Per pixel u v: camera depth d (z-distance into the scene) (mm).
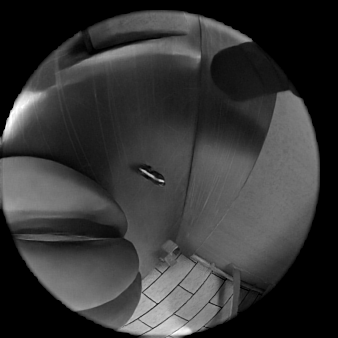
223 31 66
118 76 69
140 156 125
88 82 57
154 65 83
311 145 73
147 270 447
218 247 366
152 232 251
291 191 127
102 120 78
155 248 338
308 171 90
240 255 304
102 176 100
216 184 221
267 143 135
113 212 82
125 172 119
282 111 94
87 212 59
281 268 179
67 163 71
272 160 139
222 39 77
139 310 383
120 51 57
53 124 53
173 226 362
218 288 445
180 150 182
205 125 176
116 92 75
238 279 316
